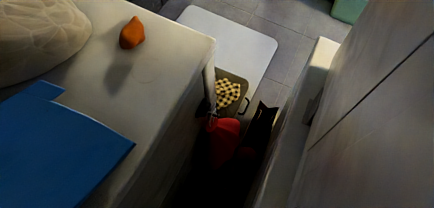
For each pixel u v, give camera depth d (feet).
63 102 1.651
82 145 1.478
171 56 1.953
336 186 0.814
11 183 1.400
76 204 1.383
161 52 1.949
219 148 2.951
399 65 0.733
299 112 1.967
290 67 5.122
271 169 1.738
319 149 1.249
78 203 1.386
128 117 1.686
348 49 1.515
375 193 0.566
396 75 0.726
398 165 0.526
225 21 5.228
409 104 0.594
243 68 4.849
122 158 1.494
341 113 1.107
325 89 1.763
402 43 0.763
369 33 1.187
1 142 1.458
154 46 1.957
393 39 0.850
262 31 5.350
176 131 2.059
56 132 1.489
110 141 1.509
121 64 1.834
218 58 4.828
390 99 0.702
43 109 1.528
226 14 5.343
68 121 1.517
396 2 0.980
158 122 1.717
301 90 2.054
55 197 1.387
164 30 2.037
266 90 4.783
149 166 1.776
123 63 1.841
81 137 1.493
